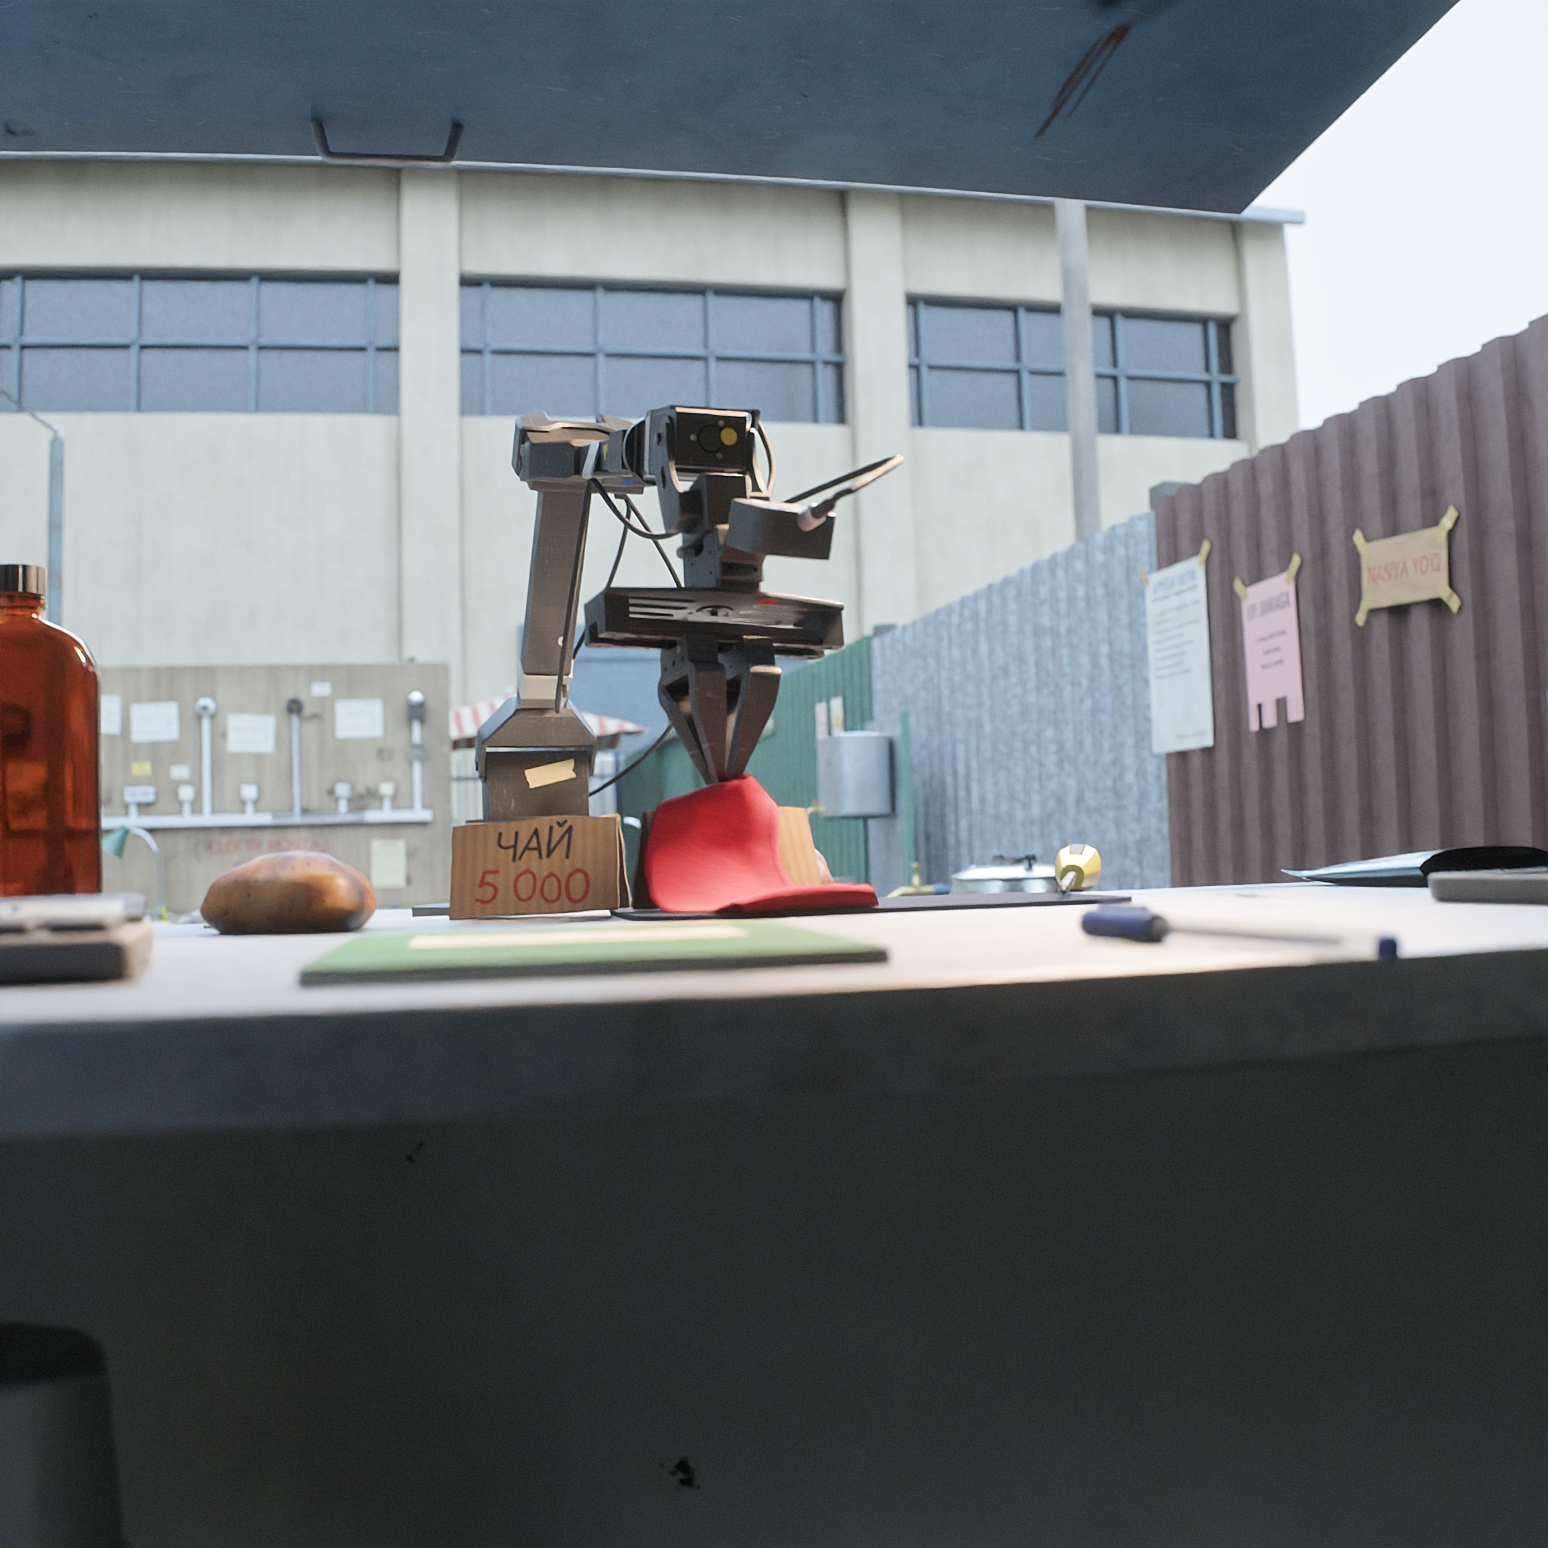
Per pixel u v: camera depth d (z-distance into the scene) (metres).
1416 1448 0.838
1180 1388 0.809
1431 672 2.792
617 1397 0.745
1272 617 3.307
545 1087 0.401
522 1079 0.400
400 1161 0.729
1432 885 0.764
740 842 0.920
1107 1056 0.435
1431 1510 0.839
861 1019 0.420
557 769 1.430
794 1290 0.767
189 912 7.320
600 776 13.070
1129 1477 0.800
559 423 1.264
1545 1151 0.865
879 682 6.093
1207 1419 0.811
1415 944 0.482
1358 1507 0.829
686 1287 0.755
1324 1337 0.829
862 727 5.687
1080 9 1.457
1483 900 0.726
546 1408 0.738
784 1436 0.762
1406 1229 0.842
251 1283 0.711
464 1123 0.736
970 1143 0.790
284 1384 0.712
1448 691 2.773
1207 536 3.579
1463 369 2.686
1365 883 1.043
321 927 0.821
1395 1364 0.838
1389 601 2.896
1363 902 0.795
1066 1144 0.801
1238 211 1.865
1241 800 3.497
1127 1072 0.436
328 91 1.519
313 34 1.424
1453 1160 0.851
